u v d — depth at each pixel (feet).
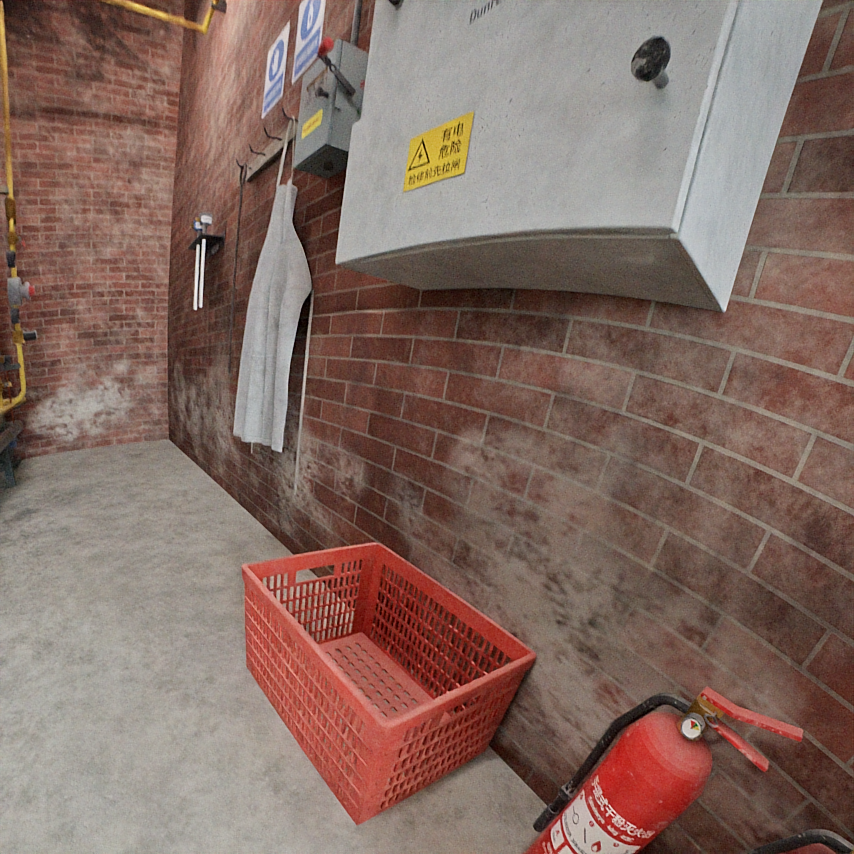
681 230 0.656
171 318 8.064
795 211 0.622
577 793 1.785
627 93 0.530
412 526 3.047
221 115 3.635
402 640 3.351
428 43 0.869
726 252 0.778
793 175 0.573
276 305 3.484
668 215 0.637
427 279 1.928
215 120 3.830
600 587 1.895
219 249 4.794
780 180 0.608
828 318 0.693
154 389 9.405
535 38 0.594
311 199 2.772
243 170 3.595
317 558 3.035
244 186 3.693
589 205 0.789
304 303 3.401
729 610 1.347
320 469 3.968
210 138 4.134
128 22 3.440
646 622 1.715
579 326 1.521
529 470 2.070
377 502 3.334
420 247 1.417
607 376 1.513
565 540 2.005
